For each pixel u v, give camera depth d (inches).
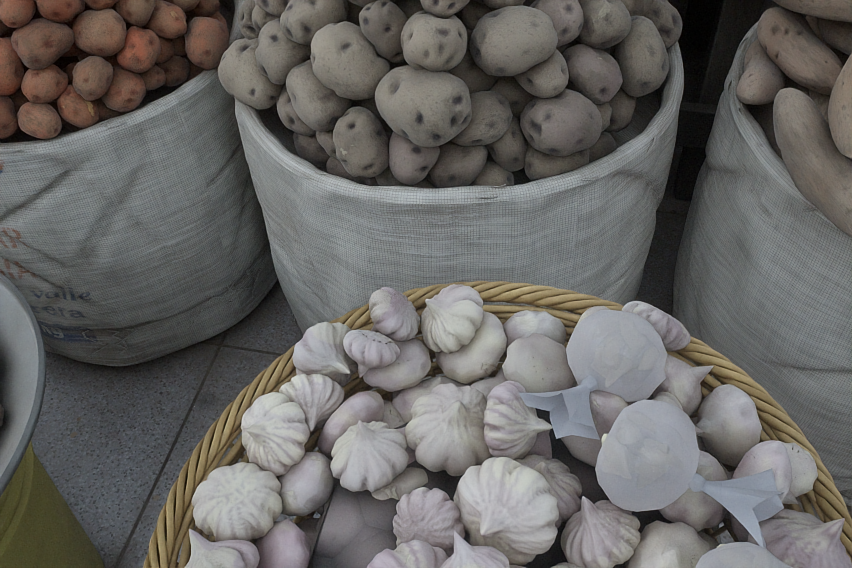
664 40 34.41
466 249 32.05
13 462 25.34
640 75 31.71
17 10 32.66
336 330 22.71
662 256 52.33
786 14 31.26
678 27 34.36
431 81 28.06
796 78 30.65
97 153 36.24
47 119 34.53
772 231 31.61
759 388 22.03
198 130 38.73
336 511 20.32
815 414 35.00
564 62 29.74
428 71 28.52
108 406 46.84
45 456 44.91
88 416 46.46
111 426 45.96
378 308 22.71
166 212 40.11
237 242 44.80
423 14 28.37
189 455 44.55
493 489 18.37
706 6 63.41
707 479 19.15
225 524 19.63
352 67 29.37
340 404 22.31
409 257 32.48
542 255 32.93
